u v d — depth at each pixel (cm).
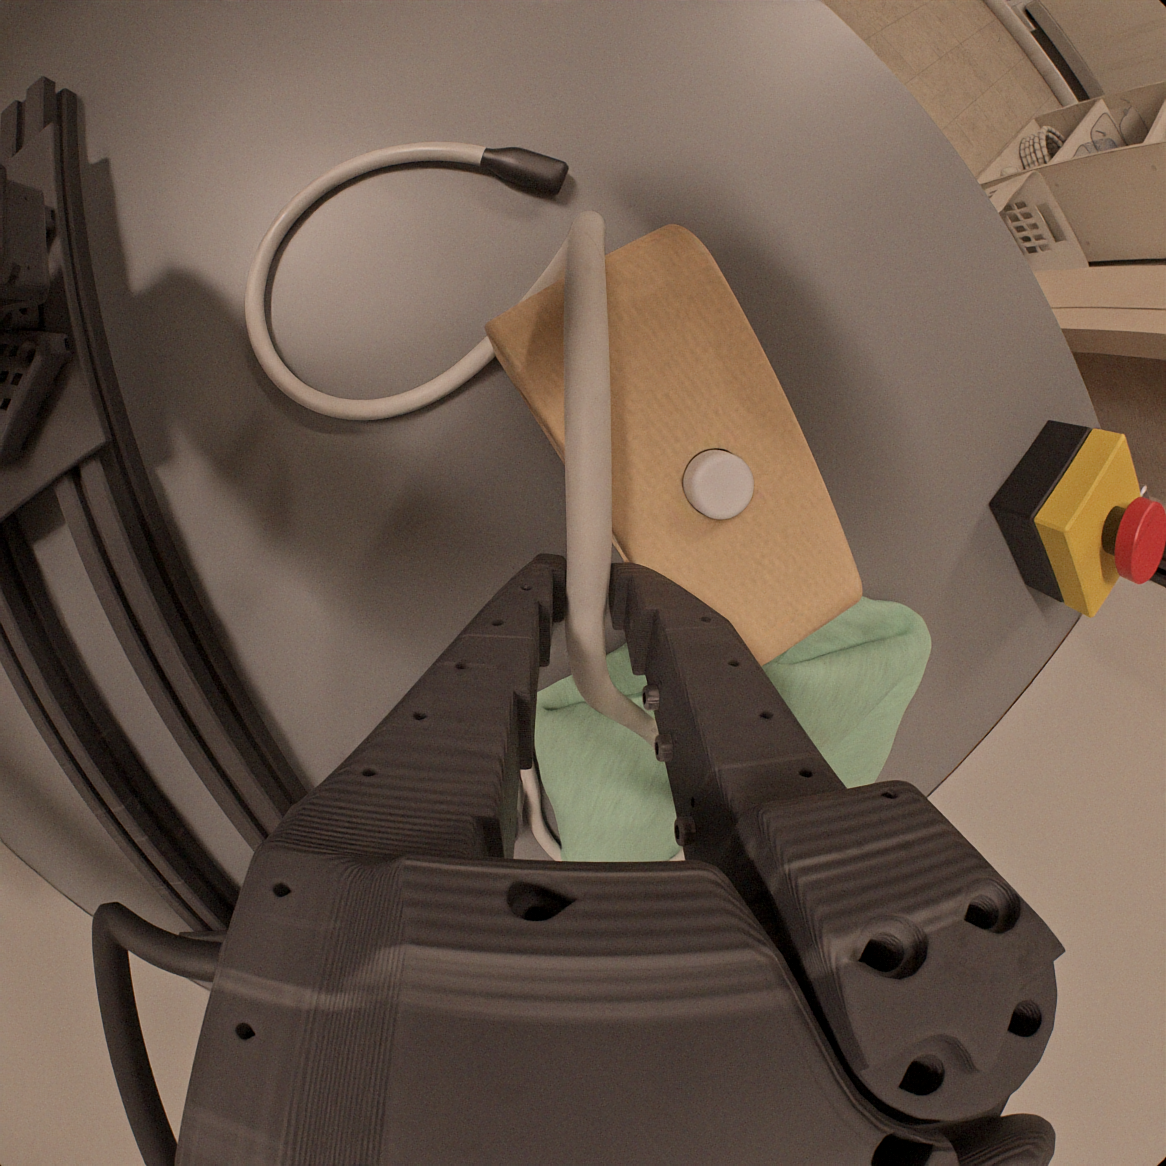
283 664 21.6
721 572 11.4
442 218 16.7
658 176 17.0
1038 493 20.4
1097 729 22.1
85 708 19.7
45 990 18.3
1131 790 18.2
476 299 17.9
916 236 18.4
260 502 19.3
